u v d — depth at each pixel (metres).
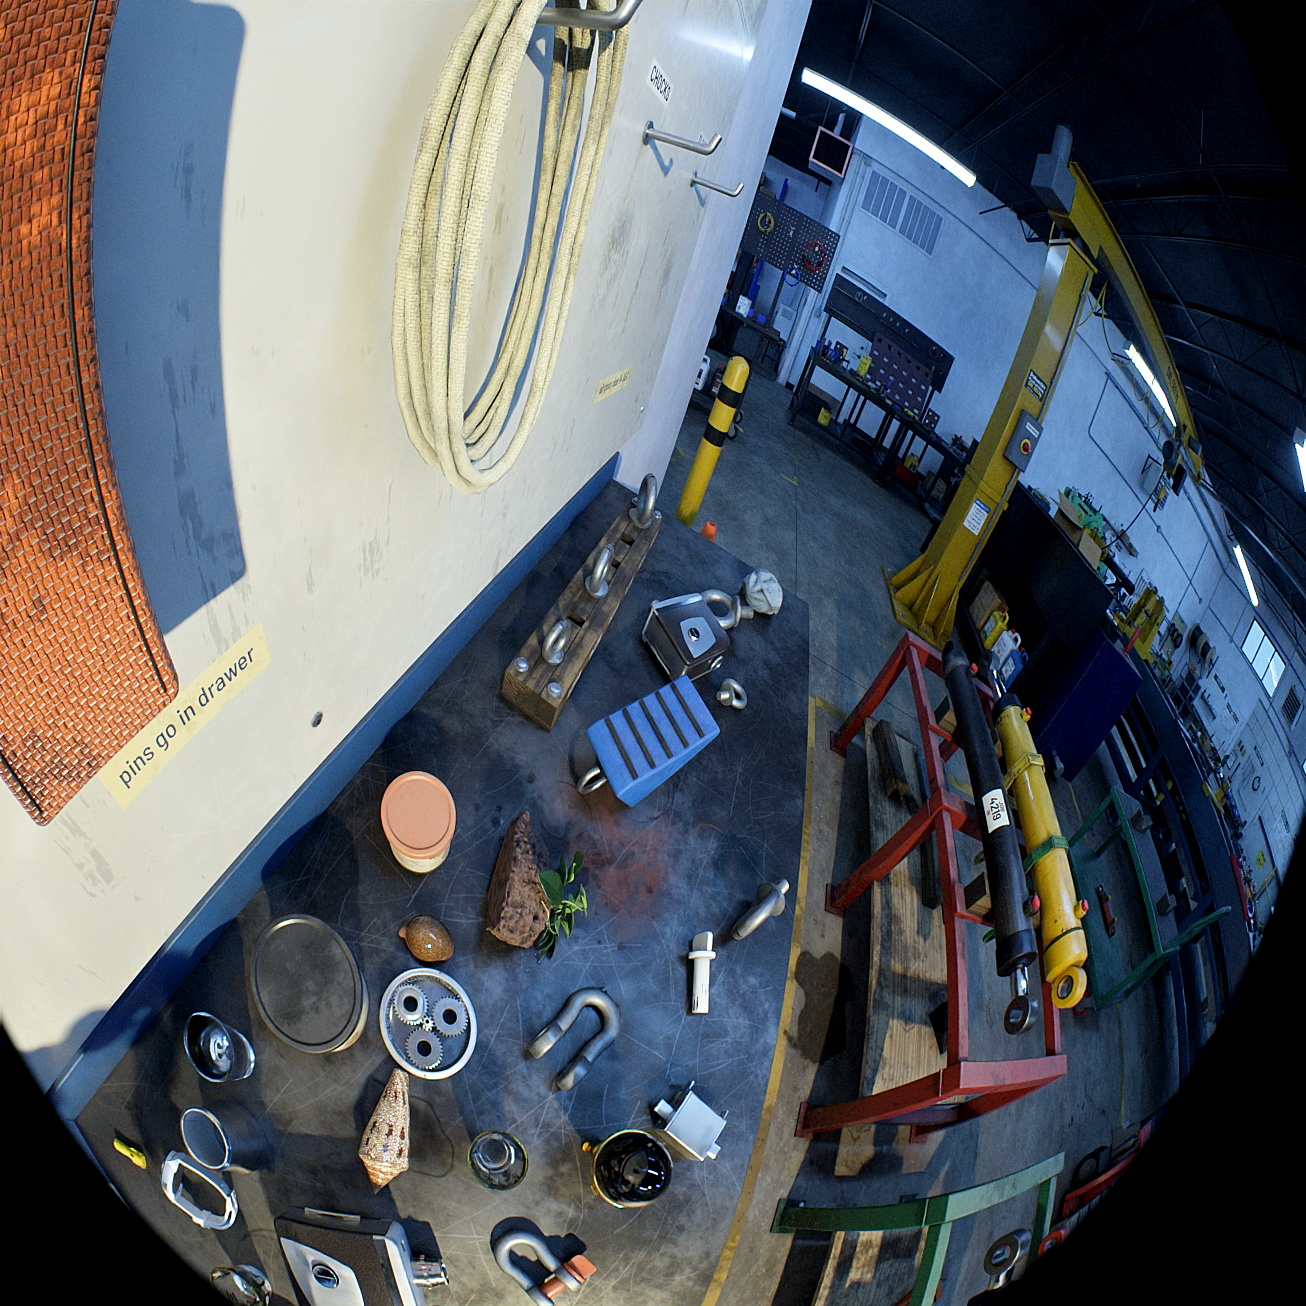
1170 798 1.140
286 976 0.199
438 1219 0.128
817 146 5.891
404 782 0.382
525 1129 0.221
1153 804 1.516
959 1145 0.453
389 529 0.301
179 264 0.101
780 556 3.009
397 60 0.151
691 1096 0.255
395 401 0.260
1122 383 4.418
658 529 0.934
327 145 0.143
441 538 0.377
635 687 0.657
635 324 0.677
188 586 0.147
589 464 0.735
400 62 0.153
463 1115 0.214
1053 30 1.392
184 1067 0.106
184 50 0.063
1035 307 2.163
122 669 0.072
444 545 0.387
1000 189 4.522
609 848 0.464
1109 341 4.392
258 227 0.130
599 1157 0.184
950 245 5.591
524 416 0.311
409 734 0.477
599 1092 0.263
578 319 0.475
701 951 0.373
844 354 5.336
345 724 0.317
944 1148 0.470
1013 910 0.582
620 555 0.802
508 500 0.486
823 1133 0.635
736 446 4.291
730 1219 0.165
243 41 0.083
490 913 0.331
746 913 0.429
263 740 0.222
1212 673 3.006
